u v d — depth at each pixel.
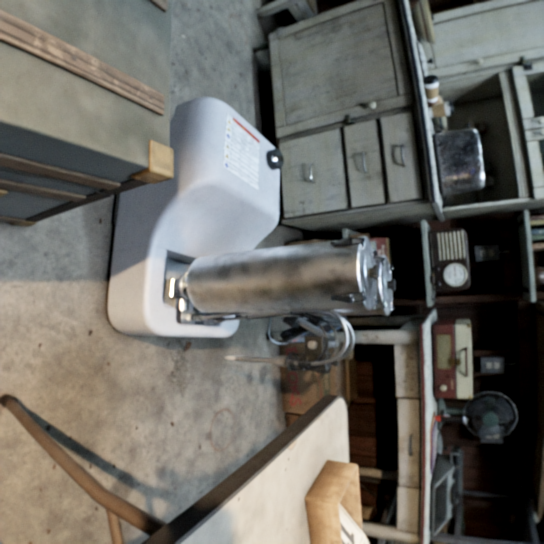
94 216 0.968
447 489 1.476
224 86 1.579
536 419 1.647
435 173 1.350
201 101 0.922
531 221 1.524
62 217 0.880
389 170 1.472
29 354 0.779
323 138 1.614
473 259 1.837
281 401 1.850
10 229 0.758
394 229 2.134
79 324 0.906
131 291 0.919
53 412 0.815
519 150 1.460
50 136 0.371
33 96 0.350
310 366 0.958
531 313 1.679
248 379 1.596
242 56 1.737
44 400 0.798
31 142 0.377
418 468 1.405
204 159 0.893
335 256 0.708
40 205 0.640
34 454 0.756
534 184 1.419
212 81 1.499
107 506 0.455
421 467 1.365
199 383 1.308
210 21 1.504
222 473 1.375
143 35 0.497
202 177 0.884
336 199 1.591
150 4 0.510
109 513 0.463
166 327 0.941
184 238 0.996
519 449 1.693
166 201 0.907
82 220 0.933
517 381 1.799
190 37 1.375
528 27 1.385
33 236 0.808
